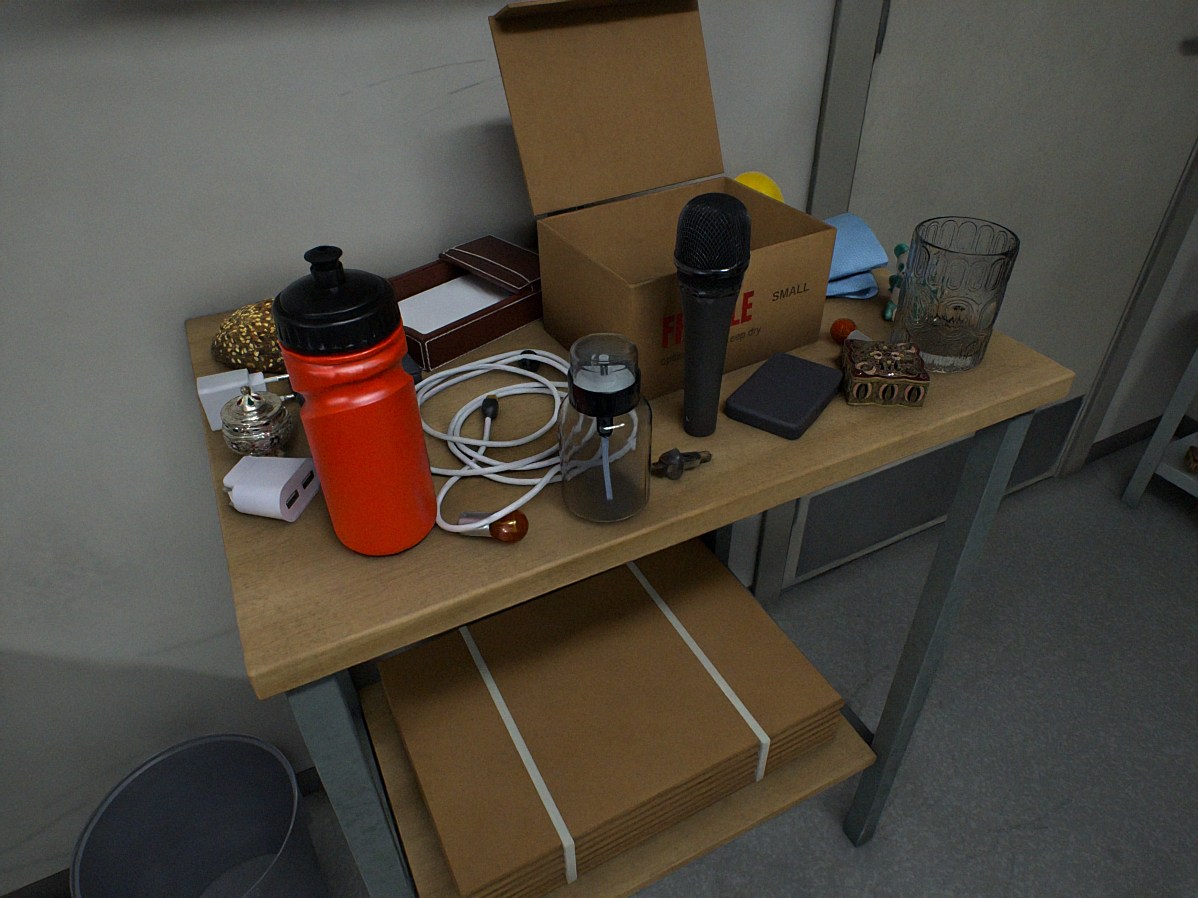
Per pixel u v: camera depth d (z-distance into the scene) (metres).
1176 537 1.642
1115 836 1.159
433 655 1.059
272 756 0.997
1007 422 0.695
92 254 0.701
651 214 0.728
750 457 0.583
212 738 1.009
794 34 0.897
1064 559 1.597
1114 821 1.176
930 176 1.113
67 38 0.615
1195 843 1.150
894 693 0.958
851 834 1.150
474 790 0.909
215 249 0.745
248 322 0.678
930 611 0.857
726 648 1.062
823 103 0.958
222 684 1.032
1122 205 1.355
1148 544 1.627
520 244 0.884
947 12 0.975
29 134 0.636
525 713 0.987
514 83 0.646
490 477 0.562
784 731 0.972
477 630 1.091
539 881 0.878
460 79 0.761
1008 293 1.344
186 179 0.703
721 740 0.954
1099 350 1.584
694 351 0.557
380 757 1.035
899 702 0.954
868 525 1.545
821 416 0.623
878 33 0.937
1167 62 1.209
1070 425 1.698
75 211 0.678
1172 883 1.107
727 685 1.015
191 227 0.725
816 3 0.888
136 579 0.894
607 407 0.476
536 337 0.726
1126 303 1.534
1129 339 1.588
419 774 0.925
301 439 0.608
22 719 0.925
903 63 0.987
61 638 0.891
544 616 1.109
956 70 1.031
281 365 0.671
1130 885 1.105
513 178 0.839
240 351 0.673
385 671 1.040
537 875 0.867
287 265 0.782
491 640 1.077
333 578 0.494
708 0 0.830
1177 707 1.327
